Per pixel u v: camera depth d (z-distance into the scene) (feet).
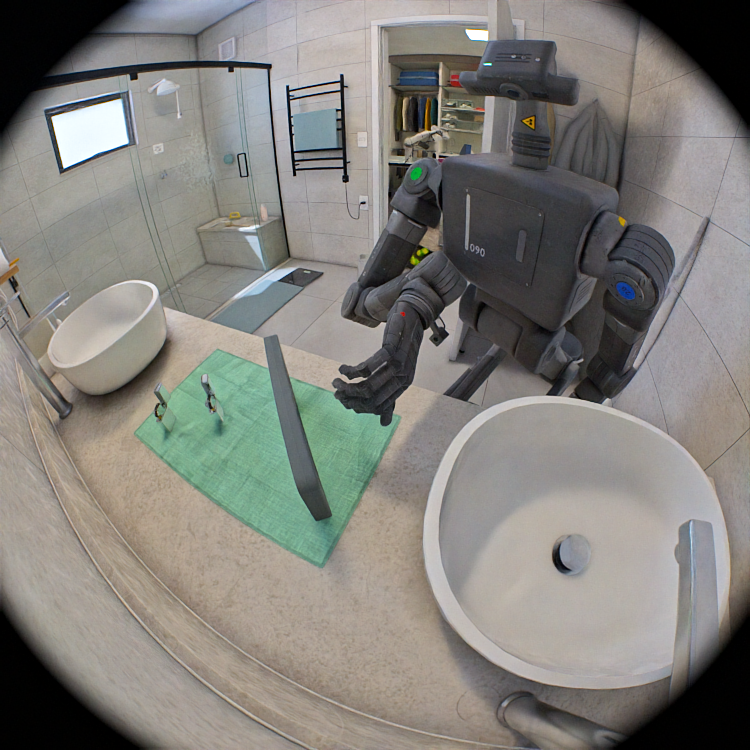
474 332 6.351
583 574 0.839
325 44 4.194
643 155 2.744
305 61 4.651
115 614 0.440
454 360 5.646
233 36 4.167
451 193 1.524
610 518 0.987
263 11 3.508
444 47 7.949
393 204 1.918
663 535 0.807
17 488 0.456
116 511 1.048
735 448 1.033
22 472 0.561
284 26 3.874
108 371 1.408
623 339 1.285
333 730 0.395
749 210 0.877
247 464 1.323
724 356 1.347
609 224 0.937
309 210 7.914
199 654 0.499
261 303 7.279
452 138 13.684
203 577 0.913
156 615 0.552
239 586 0.911
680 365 2.051
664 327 2.475
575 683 0.348
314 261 9.093
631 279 0.904
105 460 1.250
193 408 1.560
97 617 0.356
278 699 0.471
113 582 0.576
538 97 0.788
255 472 1.293
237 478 1.266
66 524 0.638
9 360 1.259
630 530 0.917
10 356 1.354
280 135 6.458
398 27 3.567
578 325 6.115
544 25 2.408
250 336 2.041
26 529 0.364
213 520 1.108
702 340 1.701
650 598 0.640
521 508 1.091
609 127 3.258
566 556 0.867
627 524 0.942
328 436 1.449
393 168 14.427
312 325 6.559
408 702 0.597
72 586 0.374
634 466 1.009
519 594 0.833
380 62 4.329
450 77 10.939
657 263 0.810
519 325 1.932
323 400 1.615
